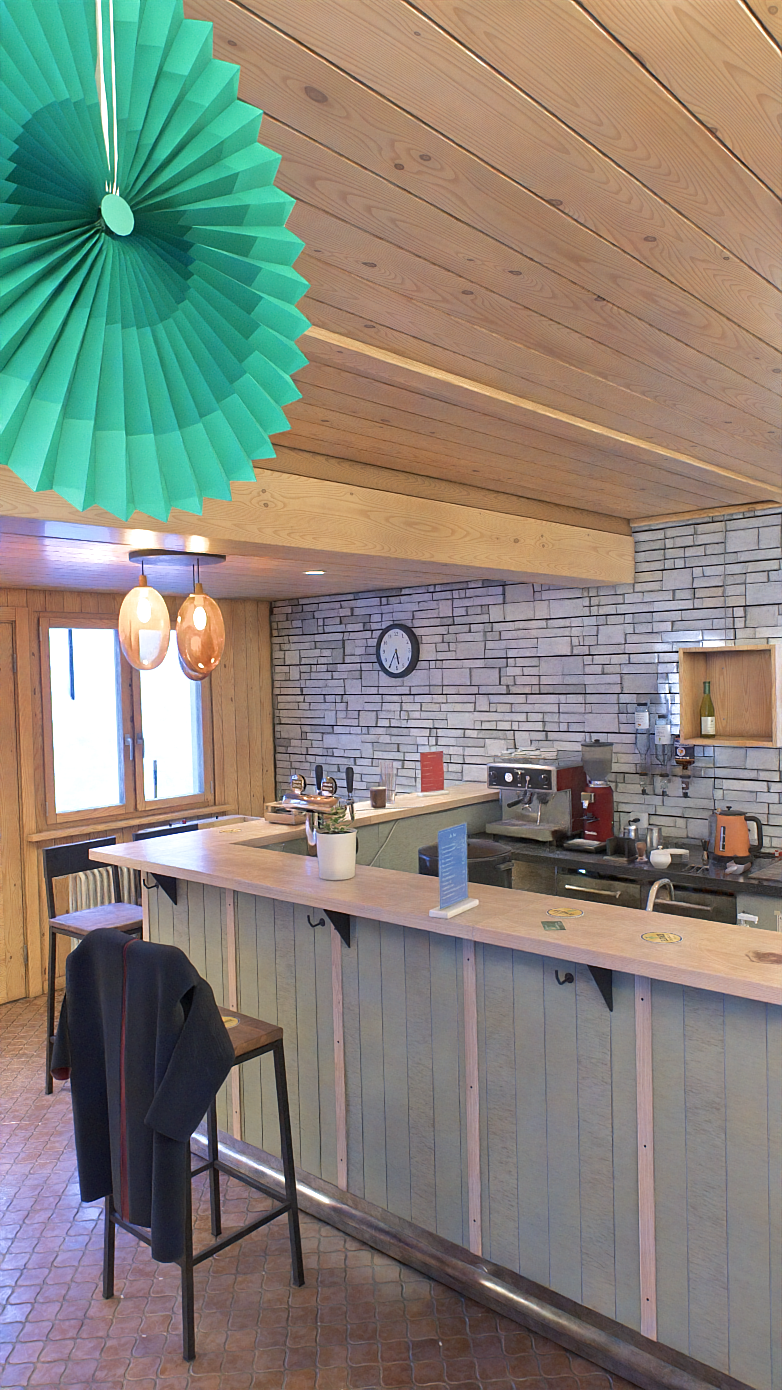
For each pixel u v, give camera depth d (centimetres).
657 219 156.6
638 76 118.4
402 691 589.5
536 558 416.1
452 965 269.3
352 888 293.6
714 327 207.8
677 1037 224.6
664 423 289.7
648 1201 230.8
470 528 380.5
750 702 440.3
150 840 389.1
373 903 273.9
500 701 540.4
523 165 138.7
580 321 202.1
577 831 482.4
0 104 71.8
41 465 73.5
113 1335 258.9
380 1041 289.3
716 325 206.6
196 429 85.7
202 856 351.8
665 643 473.6
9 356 72.9
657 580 475.8
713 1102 219.3
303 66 114.8
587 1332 224.4
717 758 458.0
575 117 126.9
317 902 286.7
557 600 513.0
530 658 528.0
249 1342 254.8
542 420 274.0
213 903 341.7
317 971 306.7
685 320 203.1
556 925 245.3
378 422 280.5
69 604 554.3
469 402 253.5
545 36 110.5
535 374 237.9
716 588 454.8
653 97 122.9
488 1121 263.0
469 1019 265.3
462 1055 268.2
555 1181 249.1
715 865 416.4
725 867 411.9
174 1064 236.3
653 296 189.4
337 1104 302.2
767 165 140.5
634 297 189.7
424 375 229.3
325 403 258.8
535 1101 252.3
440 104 123.2
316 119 125.8
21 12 72.5
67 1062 265.5
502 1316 262.5
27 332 74.7
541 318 199.9
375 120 126.4
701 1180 222.1
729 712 447.1
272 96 120.6
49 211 74.3
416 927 260.7
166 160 85.4
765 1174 211.9
